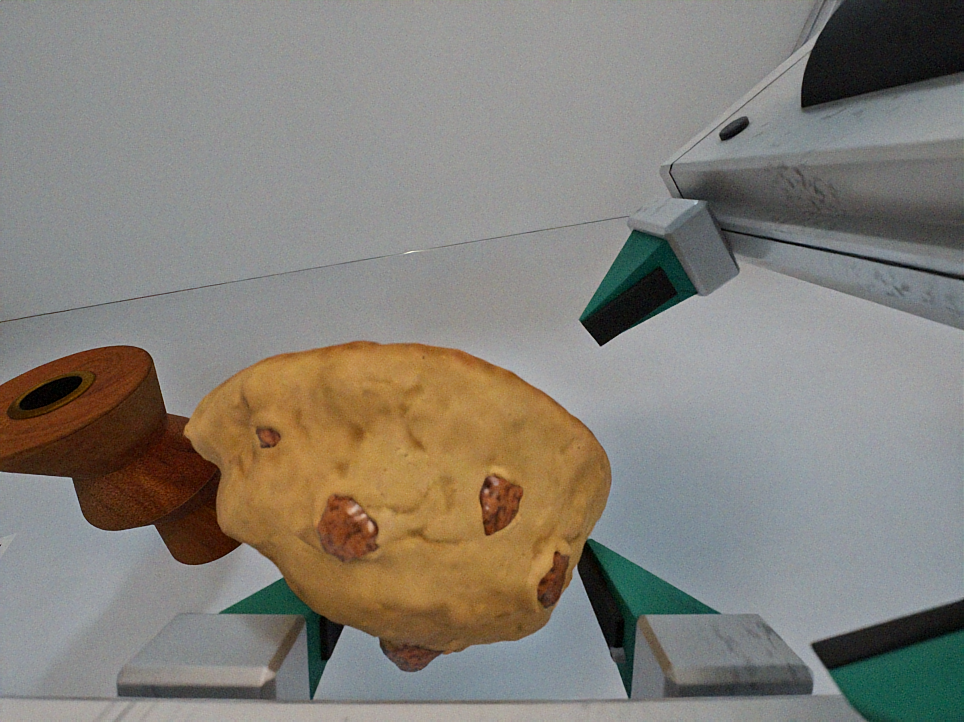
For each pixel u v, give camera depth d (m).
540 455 0.056
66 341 0.425
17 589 0.214
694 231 0.078
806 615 0.200
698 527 0.241
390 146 0.511
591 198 0.714
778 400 0.334
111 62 0.358
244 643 0.053
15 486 0.270
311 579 0.052
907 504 0.251
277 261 0.554
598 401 0.336
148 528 0.244
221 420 0.054
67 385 0.162
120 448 0.159
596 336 0.091
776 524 0.241
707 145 0.082
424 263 0.594
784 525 0.241
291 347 0.410
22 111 0.355
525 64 0.509
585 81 0.558
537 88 0.537
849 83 0.054
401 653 0.063
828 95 0.057
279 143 0.458
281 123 0.445
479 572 0.050
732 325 0.436
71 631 0.197
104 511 0.169
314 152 0.479
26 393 0.150
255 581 0.217
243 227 0.505
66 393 0.163
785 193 0.061
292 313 0.470
